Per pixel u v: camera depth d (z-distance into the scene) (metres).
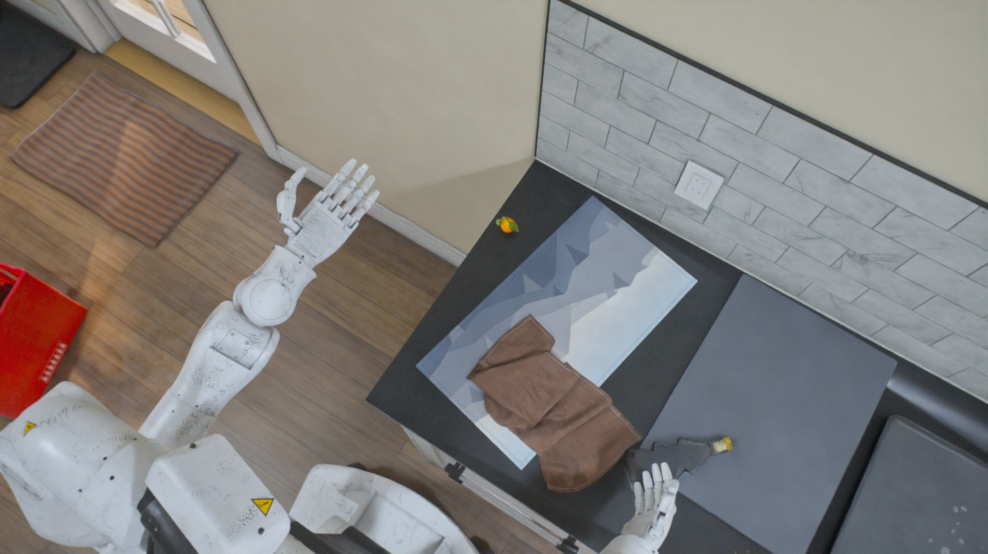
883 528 1.266
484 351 1.386
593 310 1.417
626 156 1.353
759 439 1.323
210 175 2.571
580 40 1.156
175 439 1.009
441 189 2.008
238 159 2.607
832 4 0.861
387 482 1.877
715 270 1.451
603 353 1.384
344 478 1.828
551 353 1.371
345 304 2.402
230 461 0.680
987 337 1.198
